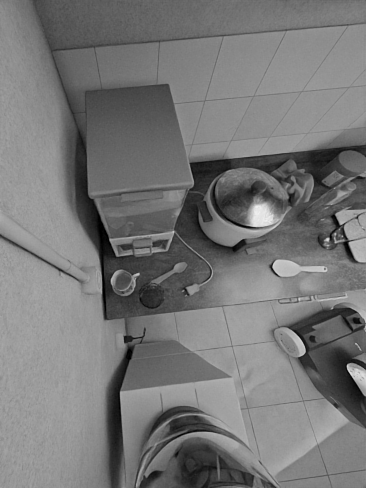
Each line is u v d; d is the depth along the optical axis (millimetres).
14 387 191
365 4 412
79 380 369
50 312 283
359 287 669
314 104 606
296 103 596
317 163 849
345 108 632
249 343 1427
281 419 1274
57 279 321
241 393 1325
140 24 402
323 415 1278
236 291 671
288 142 741
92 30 402
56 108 417
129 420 506
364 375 1075
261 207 563
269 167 846
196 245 730
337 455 1209
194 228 754
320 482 1169
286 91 559
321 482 1169
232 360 1393
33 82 315
